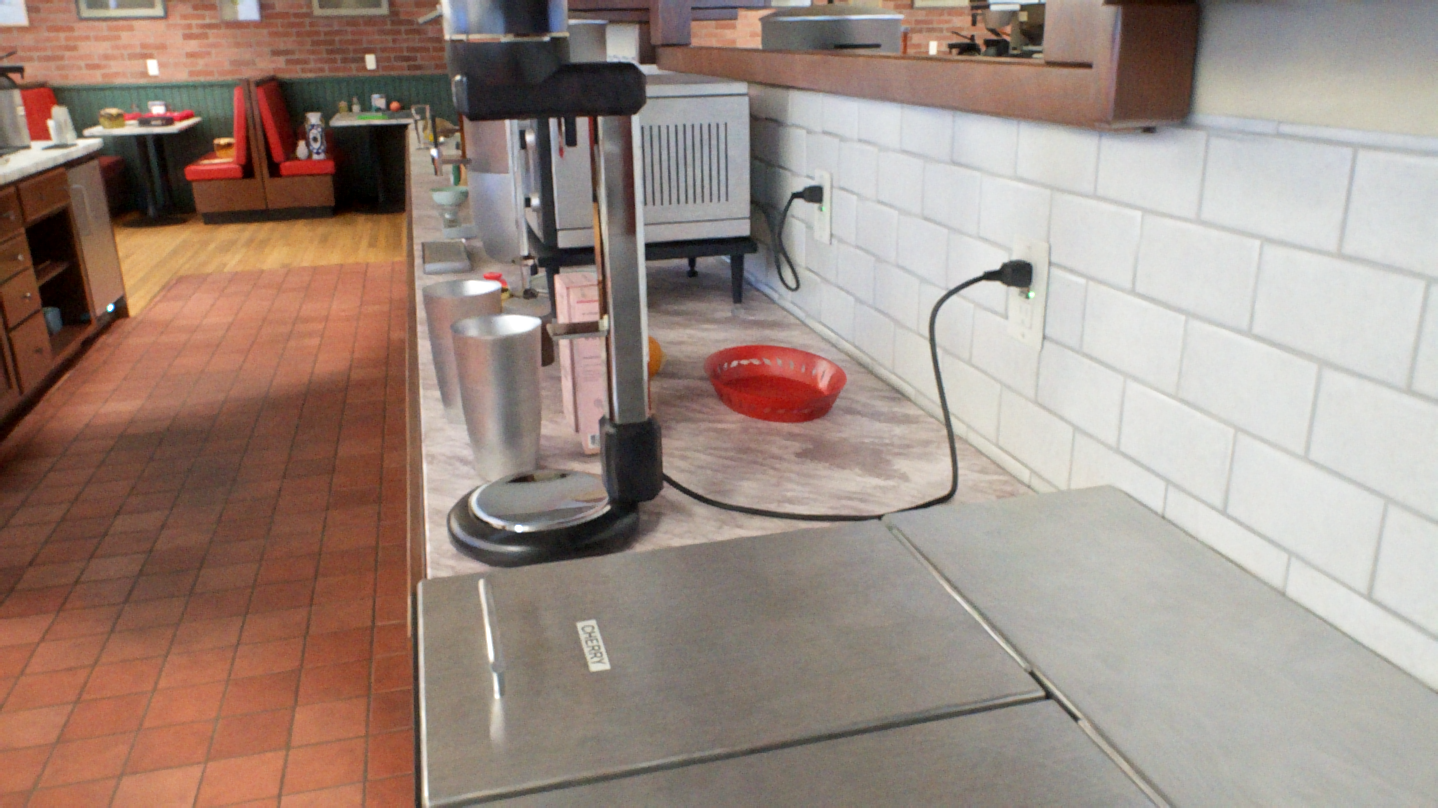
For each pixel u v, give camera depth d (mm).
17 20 9002
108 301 5514
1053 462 1181
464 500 1127
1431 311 714
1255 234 861
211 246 7880
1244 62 852
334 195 8994
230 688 2524
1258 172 850
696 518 1161
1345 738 686
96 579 3046
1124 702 727
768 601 863
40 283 4743
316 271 6977
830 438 1379
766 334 1852
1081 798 638
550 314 1691
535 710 730
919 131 1414
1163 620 825
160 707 2457
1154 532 967
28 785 2207
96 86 9272
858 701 733
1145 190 985
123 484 3696
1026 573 899
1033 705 725
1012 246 1219
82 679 2571
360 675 2566
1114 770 661
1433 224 706
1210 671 759
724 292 2151
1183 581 882
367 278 6749
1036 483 1220
